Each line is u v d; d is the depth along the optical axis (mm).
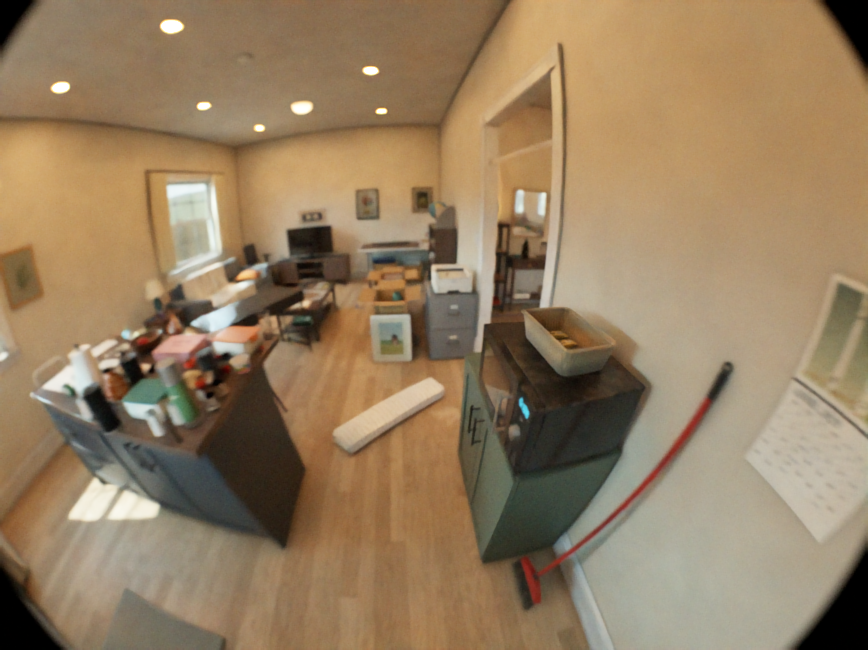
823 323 156
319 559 1004
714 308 434
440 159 4905
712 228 419
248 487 897
